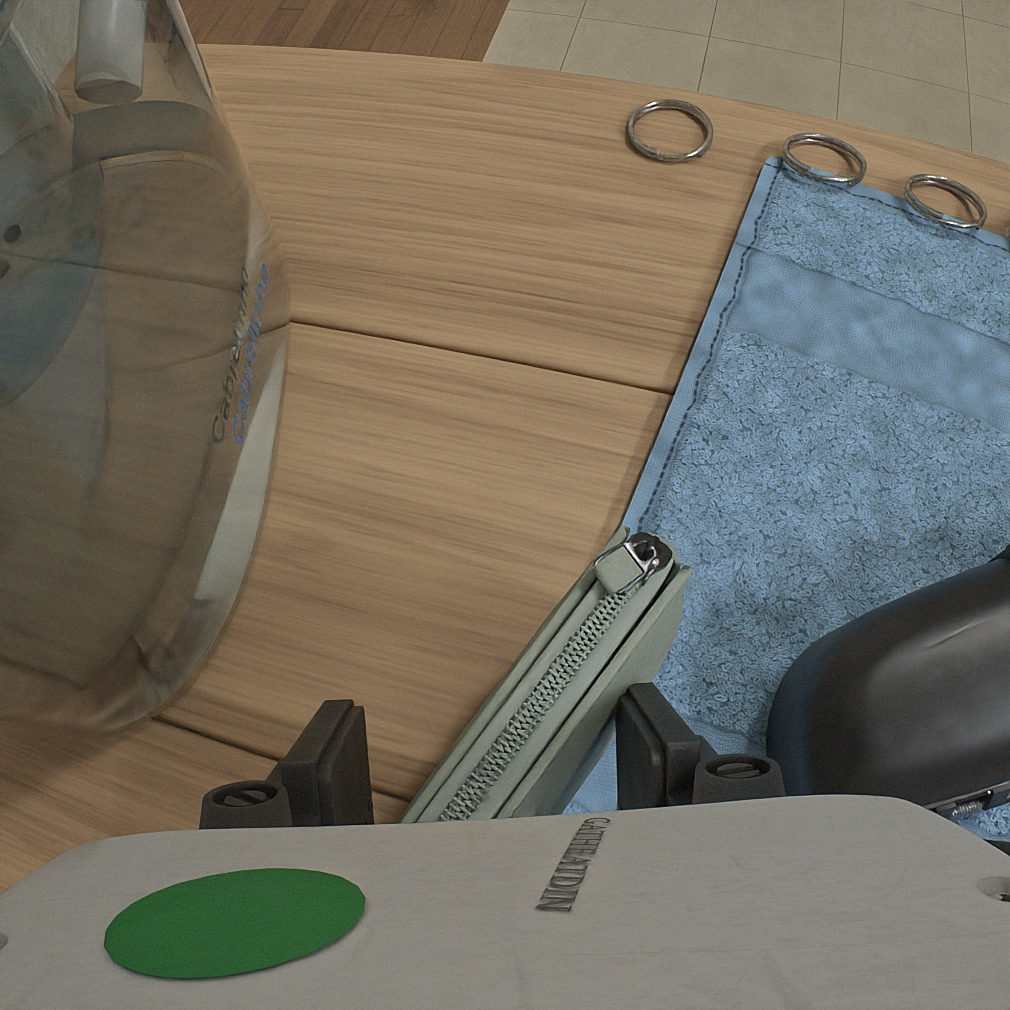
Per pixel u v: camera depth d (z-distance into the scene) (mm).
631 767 142
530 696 141
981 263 253
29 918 61
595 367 252
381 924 59
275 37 1406
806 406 238
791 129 282
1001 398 235
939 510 224
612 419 245
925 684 175
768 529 226
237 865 73
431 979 50
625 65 1312
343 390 255
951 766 173
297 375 258
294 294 270
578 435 244
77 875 71
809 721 183
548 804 150
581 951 53
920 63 1289
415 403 252
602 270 264
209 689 225
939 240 257
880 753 173
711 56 1311
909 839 71
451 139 290
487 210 276
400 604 230
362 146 292
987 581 183
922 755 173
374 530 238
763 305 251
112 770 218
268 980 50
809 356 243
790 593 219
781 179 269
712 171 277
